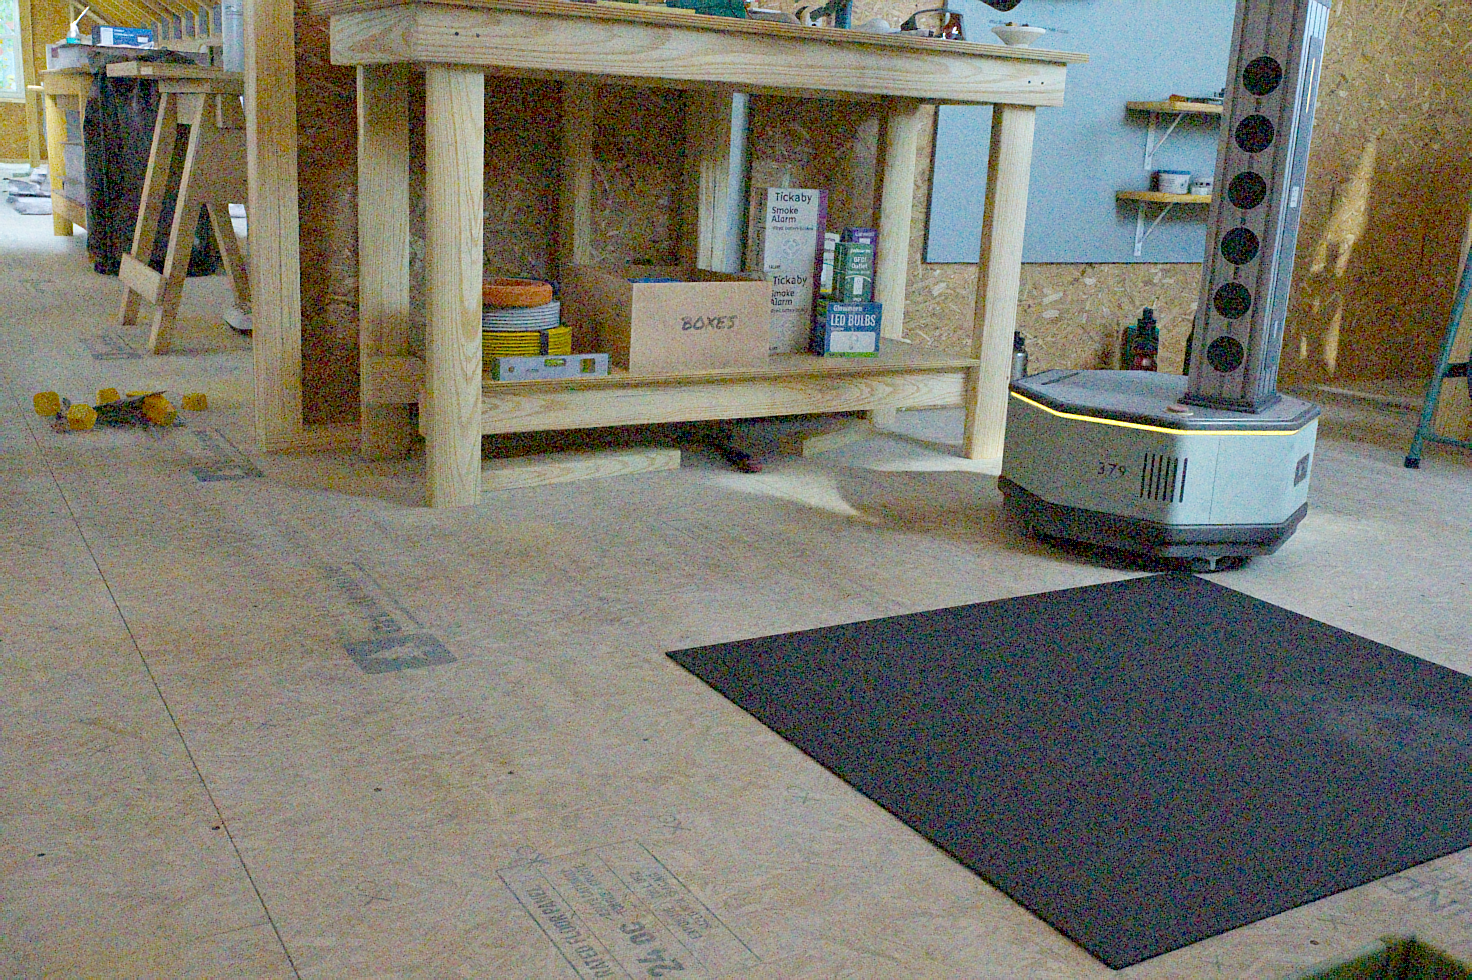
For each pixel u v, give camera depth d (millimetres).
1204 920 1258
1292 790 1529
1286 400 2450
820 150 3300
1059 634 1986
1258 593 2238
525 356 2524
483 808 1405
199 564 2113
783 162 3256
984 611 2069
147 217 4322
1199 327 2334
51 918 1178
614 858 1322
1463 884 1355
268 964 1130
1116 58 3672
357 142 2688
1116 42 3659
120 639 1800
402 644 1831
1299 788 1535
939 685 1775
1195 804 1484
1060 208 3691
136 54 5952
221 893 1229
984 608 2082
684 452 3020
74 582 2005
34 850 1283
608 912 1230
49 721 1552
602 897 1254
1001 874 1320
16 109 15082
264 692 1659
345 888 1247
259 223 2711
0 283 5203
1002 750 1593
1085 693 1774
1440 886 1349
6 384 3370
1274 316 2320
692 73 2496
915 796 1469
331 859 1294
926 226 3500
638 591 2093
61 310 4609
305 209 2824
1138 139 3775
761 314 2762
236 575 2071
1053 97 2924
